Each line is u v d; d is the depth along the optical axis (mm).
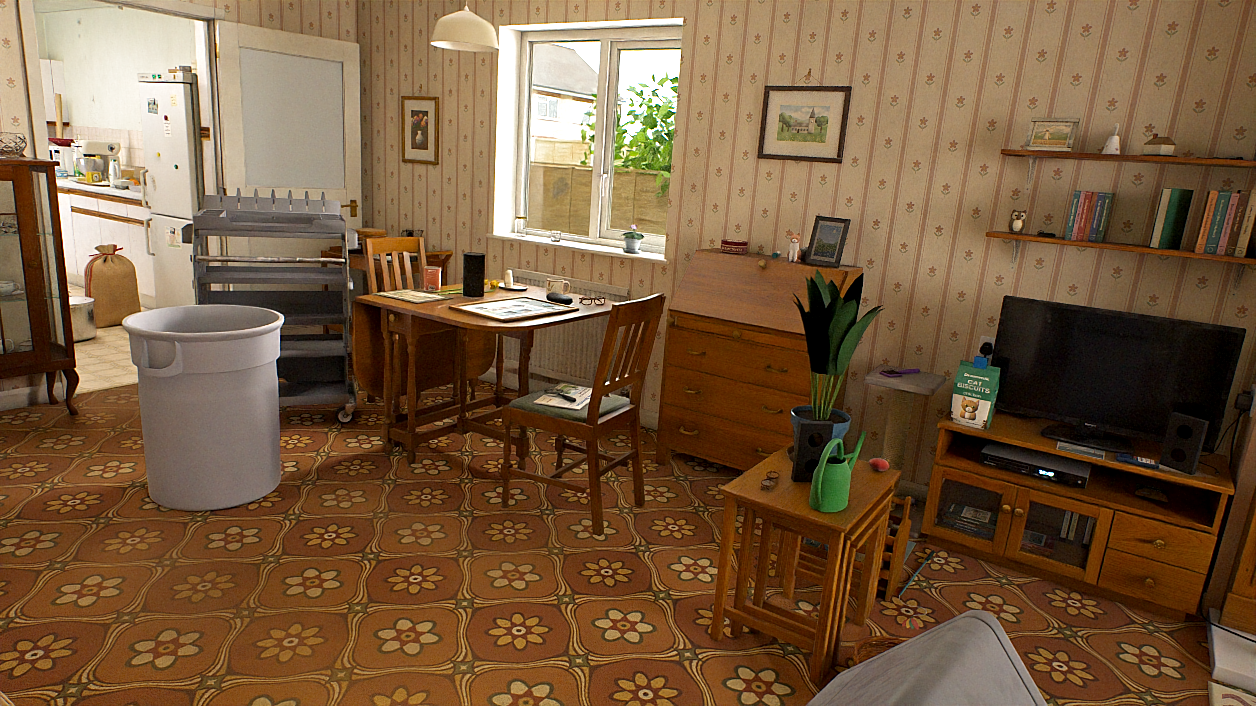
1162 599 2662
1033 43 2974
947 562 2992
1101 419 2840
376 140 5127
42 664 2074
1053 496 2799
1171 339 2681
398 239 4308
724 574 2329
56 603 2340
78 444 3505
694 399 3566
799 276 3357
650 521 3155
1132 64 2815
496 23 4406
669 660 2280
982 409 2921
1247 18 2619
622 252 4206
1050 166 3011
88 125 7314
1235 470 2706
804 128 3512
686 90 3818
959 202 3213
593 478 2964
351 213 5091
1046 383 2921
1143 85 2807
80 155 7109
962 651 960
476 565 2725
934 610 2649
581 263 4354
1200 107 2728
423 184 4950
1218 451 2864
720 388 3481
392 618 2385
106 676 2046
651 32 4072
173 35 6260
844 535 2142
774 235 3689
